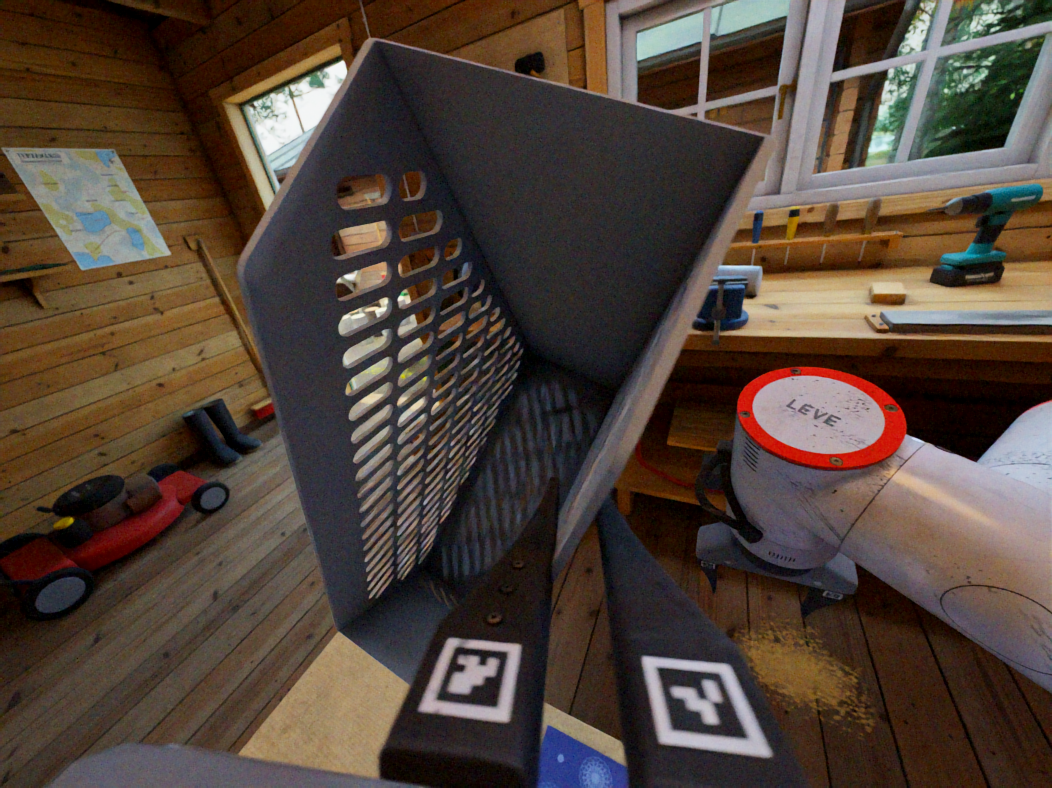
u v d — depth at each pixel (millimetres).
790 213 1234
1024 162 1051
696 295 68
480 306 1590
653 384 67
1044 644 152
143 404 2264
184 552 1793
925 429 1354
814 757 882
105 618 1528
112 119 2045
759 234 1298
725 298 884
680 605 71
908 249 1199
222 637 1376
